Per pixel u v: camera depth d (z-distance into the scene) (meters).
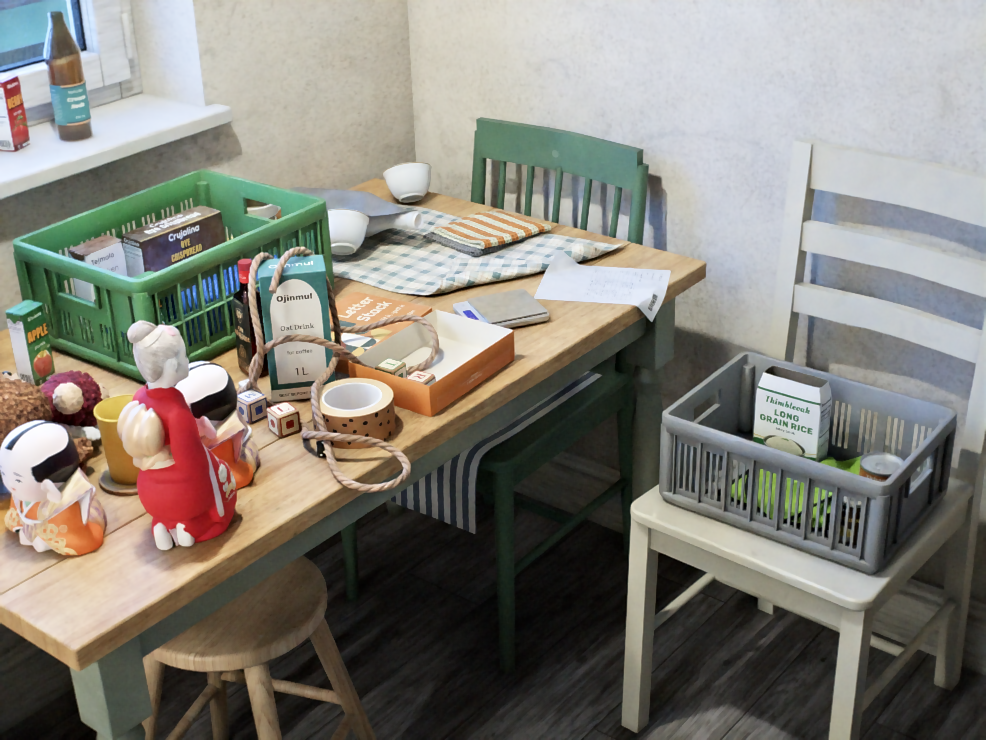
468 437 2.088
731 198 2.535
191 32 2.449
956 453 2.439
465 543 2.987
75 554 1.669
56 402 1.812
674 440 2.198
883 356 2.459
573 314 2.243
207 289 2.094
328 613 2.780
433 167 2.973
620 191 2.602
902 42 2.223
